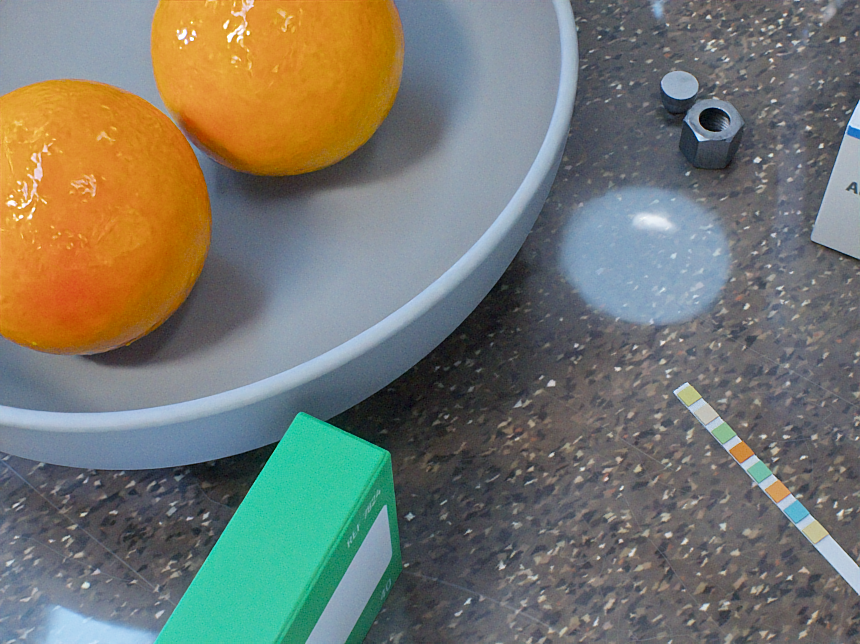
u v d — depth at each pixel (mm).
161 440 362
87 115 392
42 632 402
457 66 484
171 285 404
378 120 447
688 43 513
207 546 414
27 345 408
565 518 416
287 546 335
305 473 345
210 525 418
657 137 490
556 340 448
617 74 506
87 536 417
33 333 398
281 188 472
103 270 387
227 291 450
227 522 418
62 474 428
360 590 372
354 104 430
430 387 440
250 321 444
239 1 415
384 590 397
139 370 435
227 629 325
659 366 442
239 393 357
